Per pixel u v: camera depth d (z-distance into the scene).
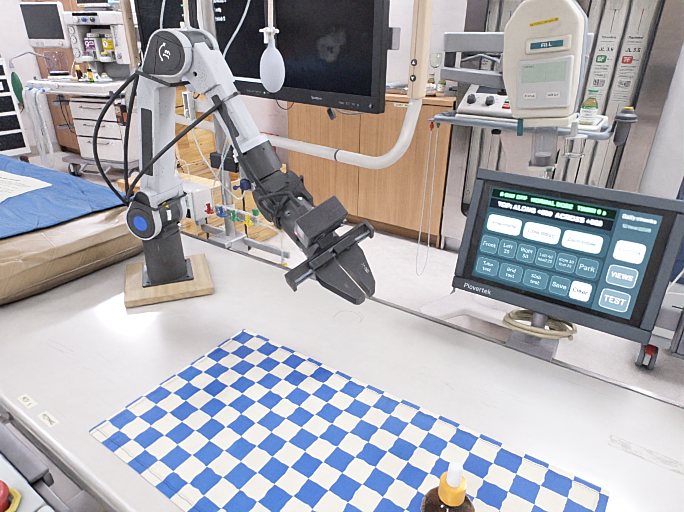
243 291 0.855
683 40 1.902
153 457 0.520
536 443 0.542
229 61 1.622
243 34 1.529
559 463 0.517
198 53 0.649
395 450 0.531
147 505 0.468
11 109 4.325
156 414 0.578
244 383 0.630
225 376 0.643
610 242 0.661
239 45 1.559
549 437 0.550
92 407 0.589
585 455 0.527
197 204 1.142
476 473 0.504
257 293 0.849
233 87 0.696
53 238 0.883
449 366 0.666
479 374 0.651
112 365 0.663
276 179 0.710
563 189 0.685
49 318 0.770
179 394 0.610
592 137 1.449
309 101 1.418
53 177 1.215
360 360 0.677
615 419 0.577
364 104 1.280
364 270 0.654
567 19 1.225
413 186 2.853
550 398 0.609
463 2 2.783
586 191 0.669
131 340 0.717
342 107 1.337
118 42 3.731
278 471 0.504
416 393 0.616
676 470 0.509
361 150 2.974
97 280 0.889
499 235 0.744
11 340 0.715
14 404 0.596
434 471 0.506
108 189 1.120
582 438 0.549
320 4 1.278
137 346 0.704
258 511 0.462
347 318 0.777
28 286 0.809
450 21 2.863
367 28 1.200
